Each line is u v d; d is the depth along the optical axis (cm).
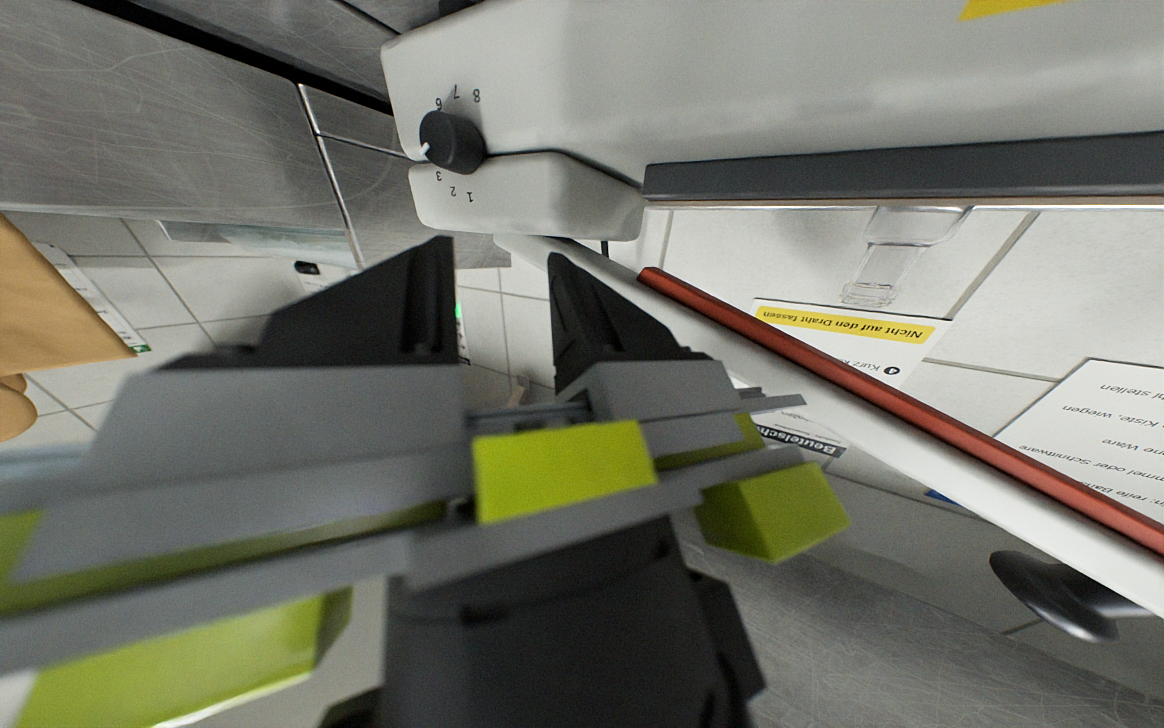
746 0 7.3
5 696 71.0
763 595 34.8
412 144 14.1
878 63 6.8
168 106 13.2
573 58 9.5
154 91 12.8
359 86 18.3
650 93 9.0
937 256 22.9
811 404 13.9
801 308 28.4
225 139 14.8
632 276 16.6
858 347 27.8
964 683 28.4
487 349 55.4
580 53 9.4
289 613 5.0
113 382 67.7
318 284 75.4
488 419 7.1
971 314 23.5
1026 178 8.5
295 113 16.3
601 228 15.4
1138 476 23.1
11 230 36.0
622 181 16.4
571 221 13.2
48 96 11.2
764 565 38.2
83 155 12.1
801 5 6.9
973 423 26.7
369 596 125.5
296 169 17.1
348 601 6.3
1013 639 34.3
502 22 10.0
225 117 14.5
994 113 7.0
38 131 11.3
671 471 6.5
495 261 31.3
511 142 11.9
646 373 7.7
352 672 103.5
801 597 34.8
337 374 5.1
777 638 30.9
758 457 7.6
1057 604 13.2
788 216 25.9
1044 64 5.9
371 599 124.5
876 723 25.6
